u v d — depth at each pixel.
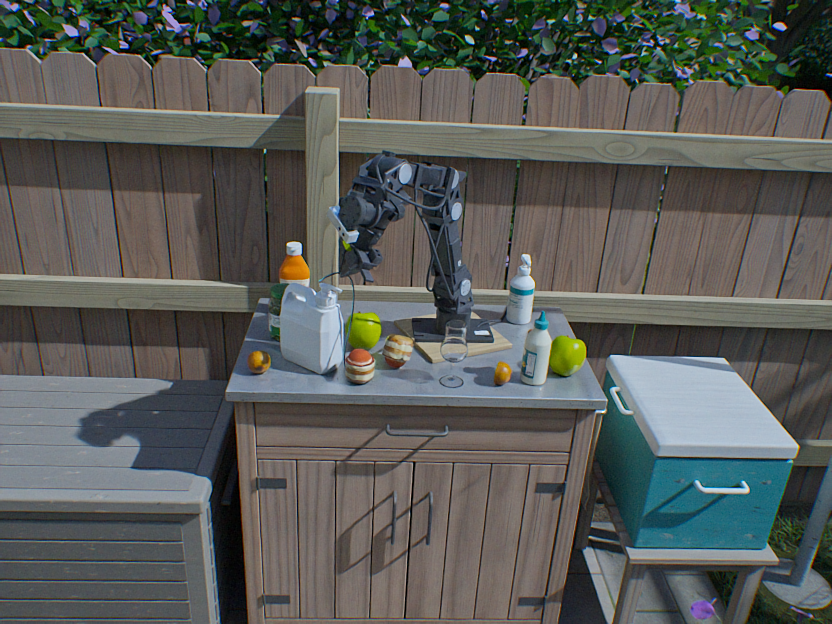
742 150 2.135
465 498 1.884
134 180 2.143
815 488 2.734
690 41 2.659
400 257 2.278
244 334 2.369
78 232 2.203
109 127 2.037
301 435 1.782
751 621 2.271
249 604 2.008
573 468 1.854
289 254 1.986
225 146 2.072
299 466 1.821
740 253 2.316
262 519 1.887
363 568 1.972
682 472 1.854
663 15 2.944
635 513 1.950
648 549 1.958
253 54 2.968
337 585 1.994
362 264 1.608
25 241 2.208
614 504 2.117
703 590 2.376
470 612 2.057
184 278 2.279
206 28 3.048
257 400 1.709
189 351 2.388
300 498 1.863
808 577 2.443
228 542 2.151
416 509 1.893
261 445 1.790
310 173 2.063
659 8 3.142
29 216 2.176
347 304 2.150
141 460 1.893
